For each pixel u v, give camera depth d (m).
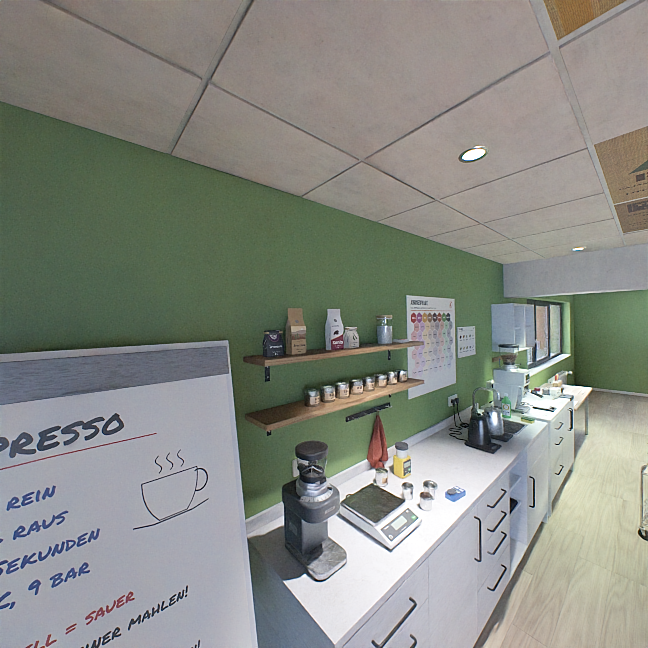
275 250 1.398
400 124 0.948
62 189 0.890
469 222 1.940
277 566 1.098
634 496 2.824
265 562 1.132
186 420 0.785
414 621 1.098
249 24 0.614
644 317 6.247
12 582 0.539
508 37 0.653
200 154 1.089
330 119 0.917
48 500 0.590
